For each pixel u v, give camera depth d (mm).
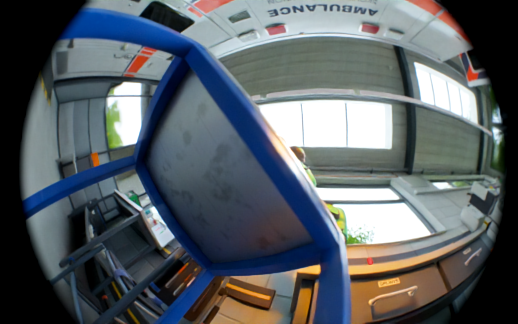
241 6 579
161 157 271
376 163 2211
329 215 177
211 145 209
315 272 302
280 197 194
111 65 599
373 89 1832
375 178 1936
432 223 644
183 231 316
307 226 158
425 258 165
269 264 205
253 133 149
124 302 107
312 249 179
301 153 768
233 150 198
